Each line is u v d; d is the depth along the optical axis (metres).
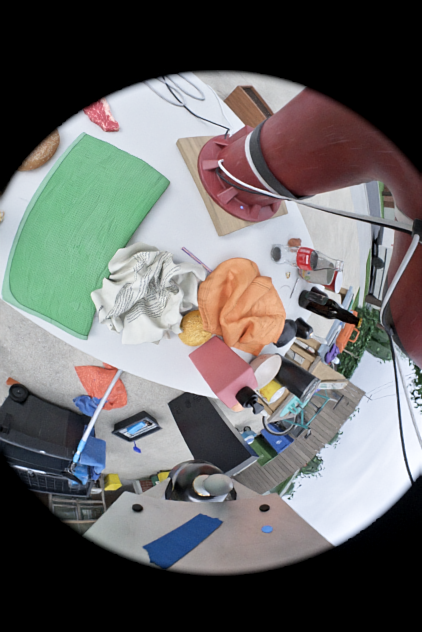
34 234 0.088
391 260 0.082
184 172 0.173
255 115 0.430
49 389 0.663
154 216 0.192
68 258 0.139
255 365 0.403
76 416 0.788
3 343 0.352
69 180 0.084
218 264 0.286
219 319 0.315
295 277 0.424
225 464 0.775
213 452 0.873
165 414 1.425
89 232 0.142
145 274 0.185
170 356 0.313
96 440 0.721
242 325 0.338
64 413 0.703
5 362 0.371
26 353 0.499
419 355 0.064
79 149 0.062
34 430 0.364
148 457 1.658
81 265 0.155
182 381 0.357
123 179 0.127
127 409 1.152
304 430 3.128
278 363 0.461
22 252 0.084
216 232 0.256
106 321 0.195
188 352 0.332
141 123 0.085
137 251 0.200
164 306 0.243
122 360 0.258
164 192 0.179
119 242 0.170
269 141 0.085
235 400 0.266
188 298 0.257
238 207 0.224
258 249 0.317
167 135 0.119
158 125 0.099
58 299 0.149
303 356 1.065
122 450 1.327
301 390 0.387
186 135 0.131
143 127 0.092
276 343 0.463
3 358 0.357
